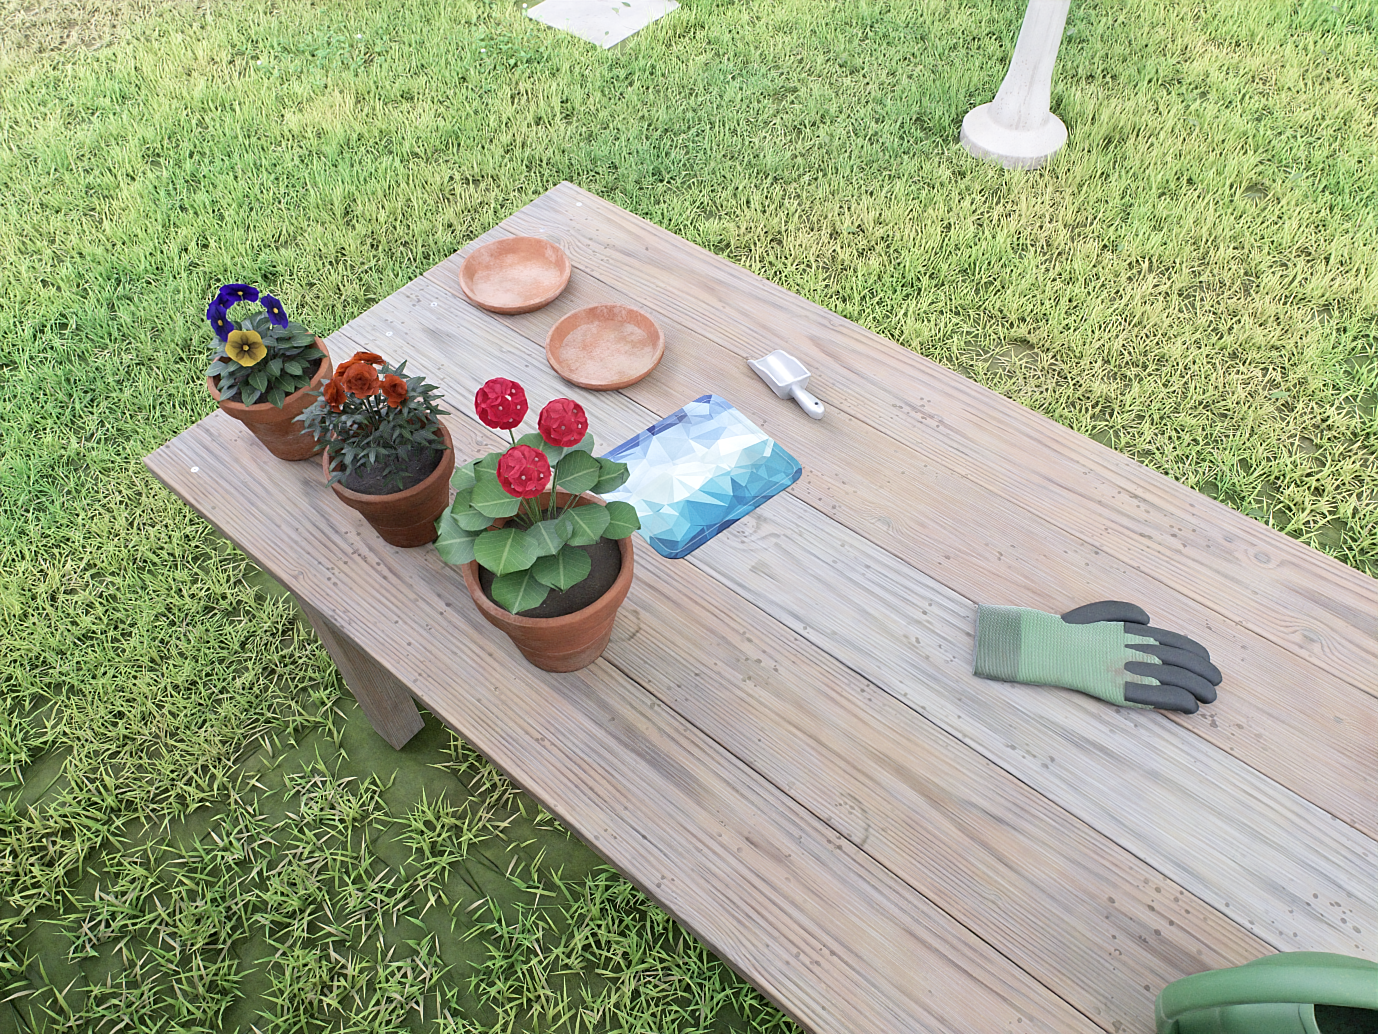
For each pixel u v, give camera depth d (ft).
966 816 2.844
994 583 3.342
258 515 3.560
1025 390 7.249
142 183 9.091
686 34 10.643
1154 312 7.702
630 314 4.131
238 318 7.864
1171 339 7.566
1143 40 10.460
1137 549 3.423
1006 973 2.583
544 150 9.344
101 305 8.014
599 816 2.856
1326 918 2.659
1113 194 8.716
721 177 8.983
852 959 2.608
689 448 3.730
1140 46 10.336
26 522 6.638
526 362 4.040
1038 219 8.484
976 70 10.113
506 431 3.802
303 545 3.474
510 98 9.947
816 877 2.741
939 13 10.964
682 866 2.764
